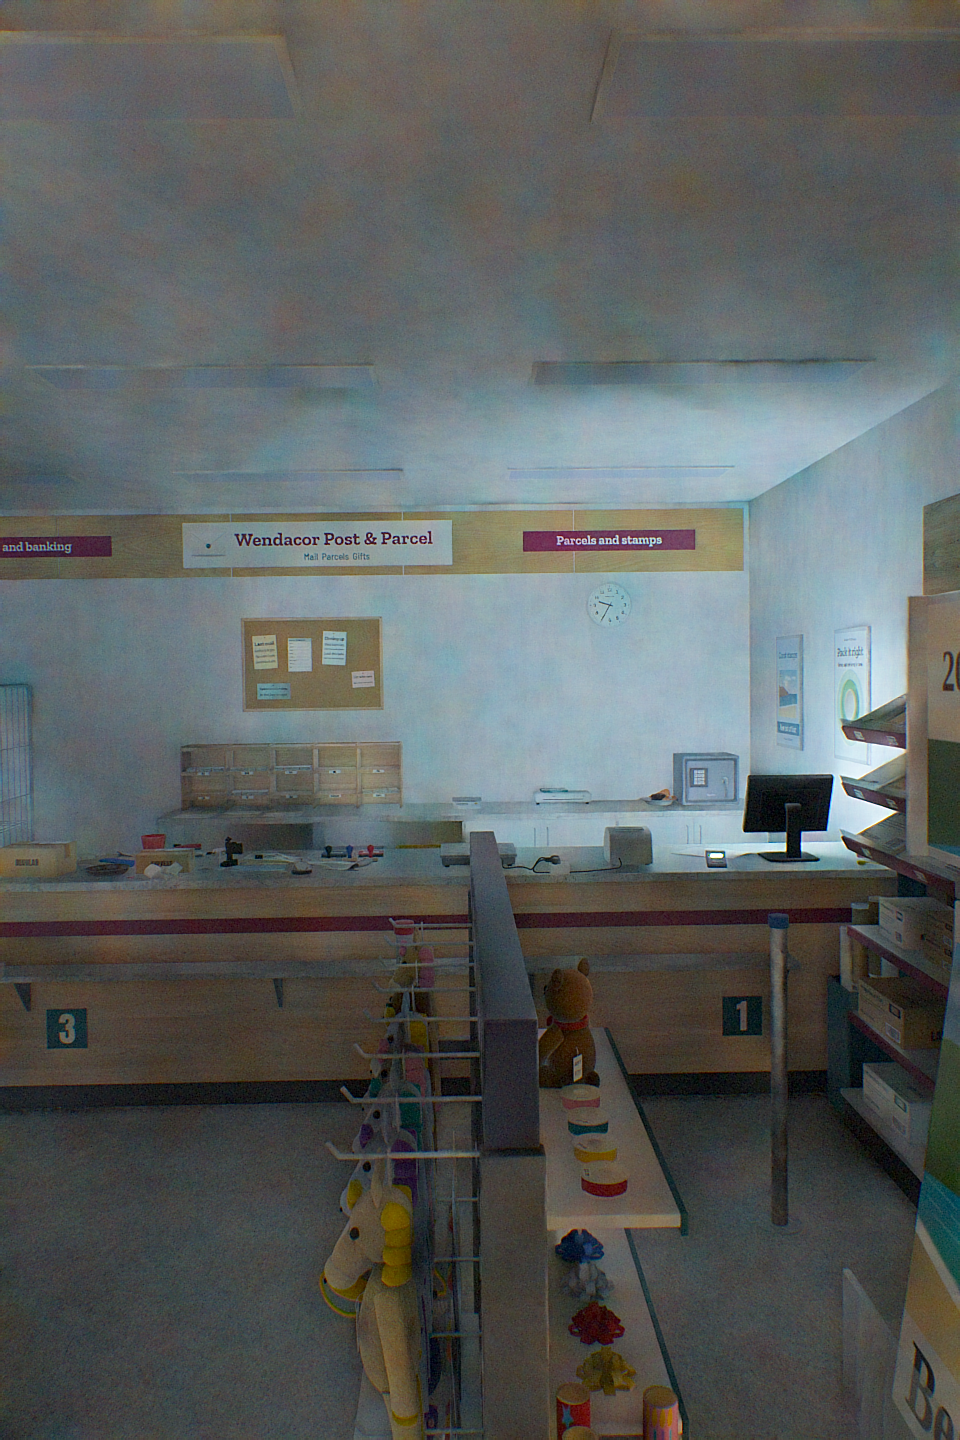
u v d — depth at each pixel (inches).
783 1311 118.12
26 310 129.23
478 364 154.21
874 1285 122.87
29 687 273.45
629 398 174.43
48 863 178.38
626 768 283.95
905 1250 130.18
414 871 179.40
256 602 280.69
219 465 224.64
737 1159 155.09
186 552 278.42
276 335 139.93
